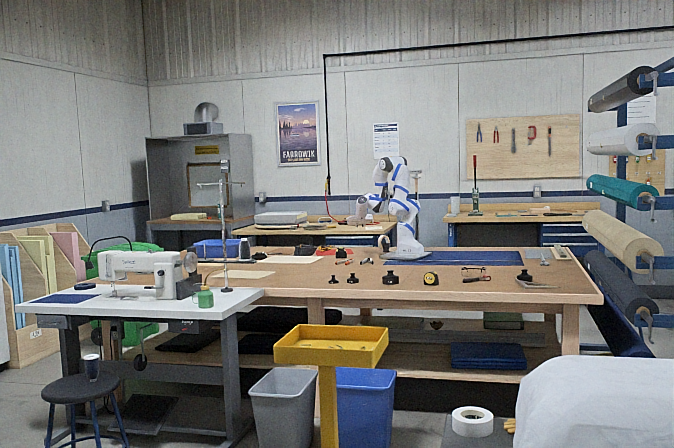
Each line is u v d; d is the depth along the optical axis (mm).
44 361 4771
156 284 3200
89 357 2829
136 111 6971
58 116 5735
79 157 6019
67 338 3430
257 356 3859
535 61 6065
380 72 6473
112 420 3404
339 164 6707
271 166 6914
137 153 6985
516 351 3558
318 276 3703
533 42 6060
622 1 5814
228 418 3200
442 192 6453
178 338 4165
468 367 3487
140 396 3467
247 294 3269
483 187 6339
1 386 4250
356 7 6469
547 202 6193
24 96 5325
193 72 7036
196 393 3987
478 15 6163
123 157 6724
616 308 3837
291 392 3281
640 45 5798
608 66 5901
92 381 2843
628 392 1310
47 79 5598
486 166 6285
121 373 3447
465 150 6342
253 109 6890
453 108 6323
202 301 2980
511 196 6277
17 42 5266
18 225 5250
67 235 5235
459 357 3499
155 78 7170
